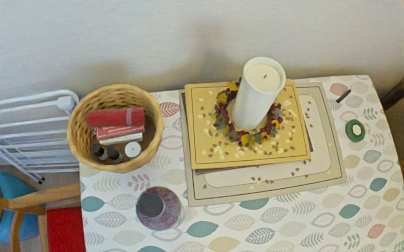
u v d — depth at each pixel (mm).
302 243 541
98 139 584
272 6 502
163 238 550
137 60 647
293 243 542
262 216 568
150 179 600
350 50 659
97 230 549
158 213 315
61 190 711
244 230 557
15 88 666
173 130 645
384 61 714
